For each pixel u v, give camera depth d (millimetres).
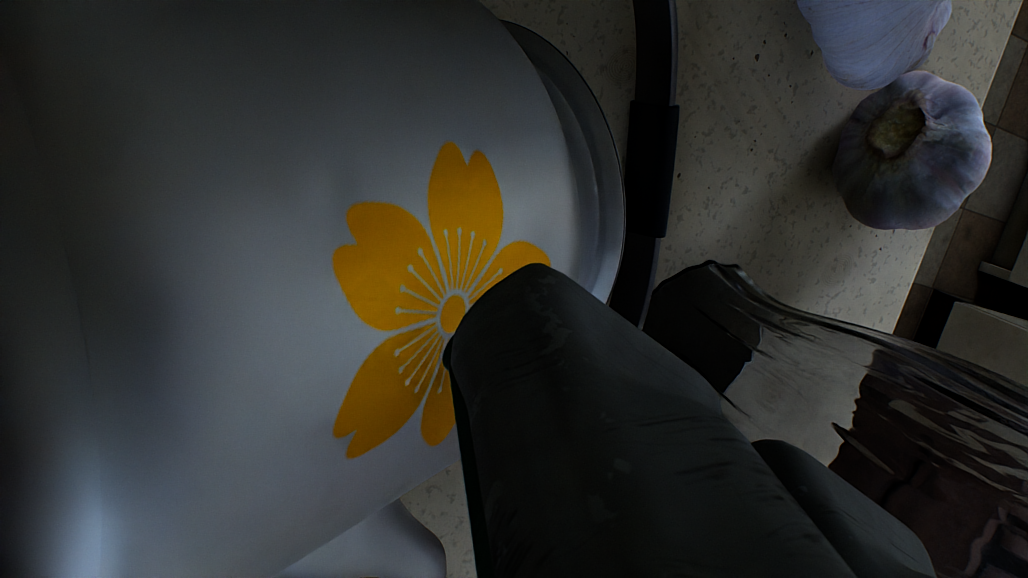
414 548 268
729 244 364
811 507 79
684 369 76
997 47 387
